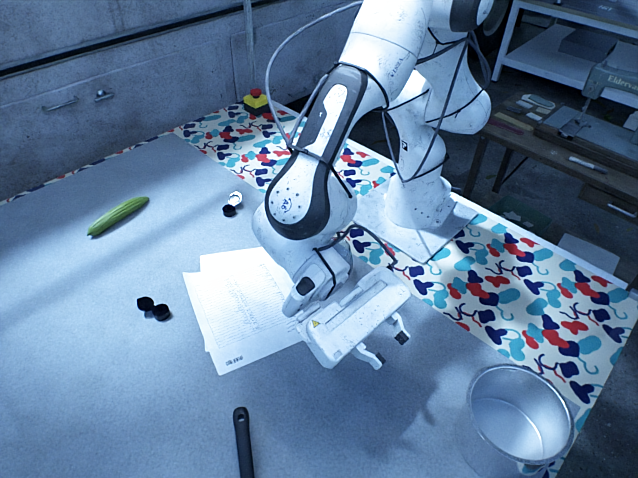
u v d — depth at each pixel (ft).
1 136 5.227
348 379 2.911
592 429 5.499
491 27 13.839
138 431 2.621
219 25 6.694
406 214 3.909
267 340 3.104
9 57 4.950
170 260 3.634
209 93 7.091
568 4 10.865
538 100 6.642
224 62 7.090
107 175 4.448
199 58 6.649
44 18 5.011
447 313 3.334
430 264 3.696
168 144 4.887
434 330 3.208
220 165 4.622
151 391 2.808
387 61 2.096
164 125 6.788
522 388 2.662
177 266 3.588
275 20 7.396
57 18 5.107
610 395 5.840
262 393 2.823
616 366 6.162
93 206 4.097
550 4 10.821
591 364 3.042
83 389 2.800
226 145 4.920
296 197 2.040
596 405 5.734
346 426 2.684
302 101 11.618
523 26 16.580
